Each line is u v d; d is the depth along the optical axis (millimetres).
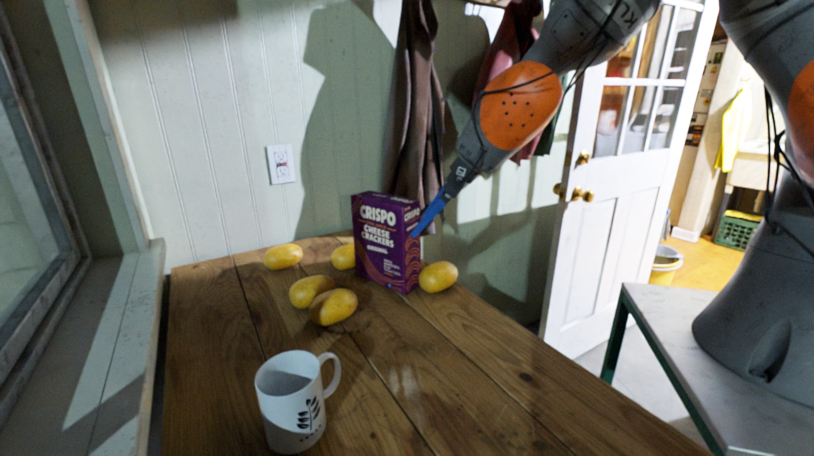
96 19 737
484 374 558
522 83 538
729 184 2947
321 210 1136
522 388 530
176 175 894
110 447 301
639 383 1612
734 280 575
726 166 2835
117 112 782
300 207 1096
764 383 507
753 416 466
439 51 1201
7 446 302
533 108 571
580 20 523
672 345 600
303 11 942
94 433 314
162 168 874
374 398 516
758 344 518
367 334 655
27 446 302
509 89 558
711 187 3019
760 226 560
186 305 752
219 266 925
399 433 462
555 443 446
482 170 650
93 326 461
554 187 1402
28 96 534
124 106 801
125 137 812
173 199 906
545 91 562
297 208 1091
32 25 529
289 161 1032
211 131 908
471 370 566
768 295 513
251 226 1032
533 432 461
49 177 559
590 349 1831
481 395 519
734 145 2781
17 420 326
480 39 1278
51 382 370
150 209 885
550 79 561
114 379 374
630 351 1813
